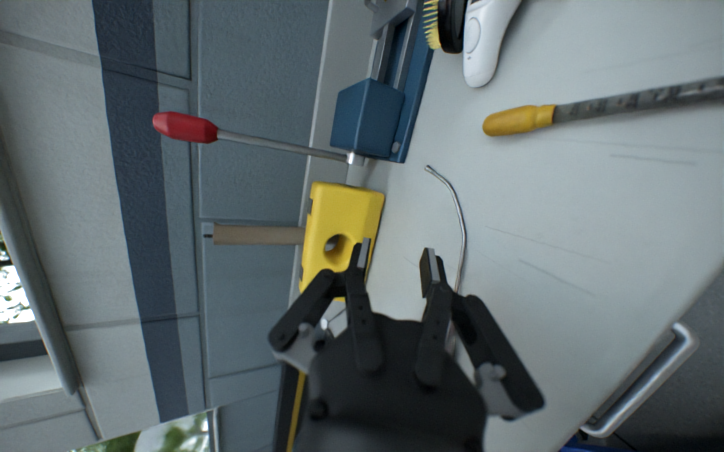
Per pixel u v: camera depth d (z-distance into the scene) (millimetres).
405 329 114
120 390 443
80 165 294
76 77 262
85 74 265
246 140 272
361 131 271
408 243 286
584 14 136
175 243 385
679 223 104
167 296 413
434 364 93
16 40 233
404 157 291
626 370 118
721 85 89
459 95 221
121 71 279
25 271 297
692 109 101
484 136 197
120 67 277
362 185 399
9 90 243
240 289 475
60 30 243
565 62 145
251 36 321
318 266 342
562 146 147
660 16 109
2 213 265
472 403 88
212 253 420
